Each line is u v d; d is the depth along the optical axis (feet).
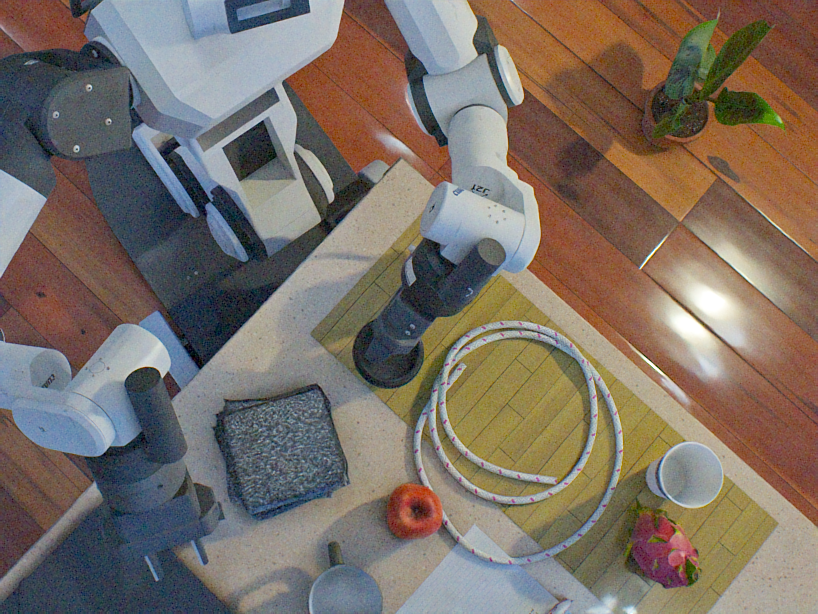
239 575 5.390
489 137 4.988
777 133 8.973
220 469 5.513
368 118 9.030
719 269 8.709
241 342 5.664
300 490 5.259
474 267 4.475
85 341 8.617
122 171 8.364
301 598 5.361
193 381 5.619
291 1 4.326
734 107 7.747
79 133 4.559
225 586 5.378
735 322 8.607
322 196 6.777
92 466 3.985
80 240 8.808
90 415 3.769
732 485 5.464
